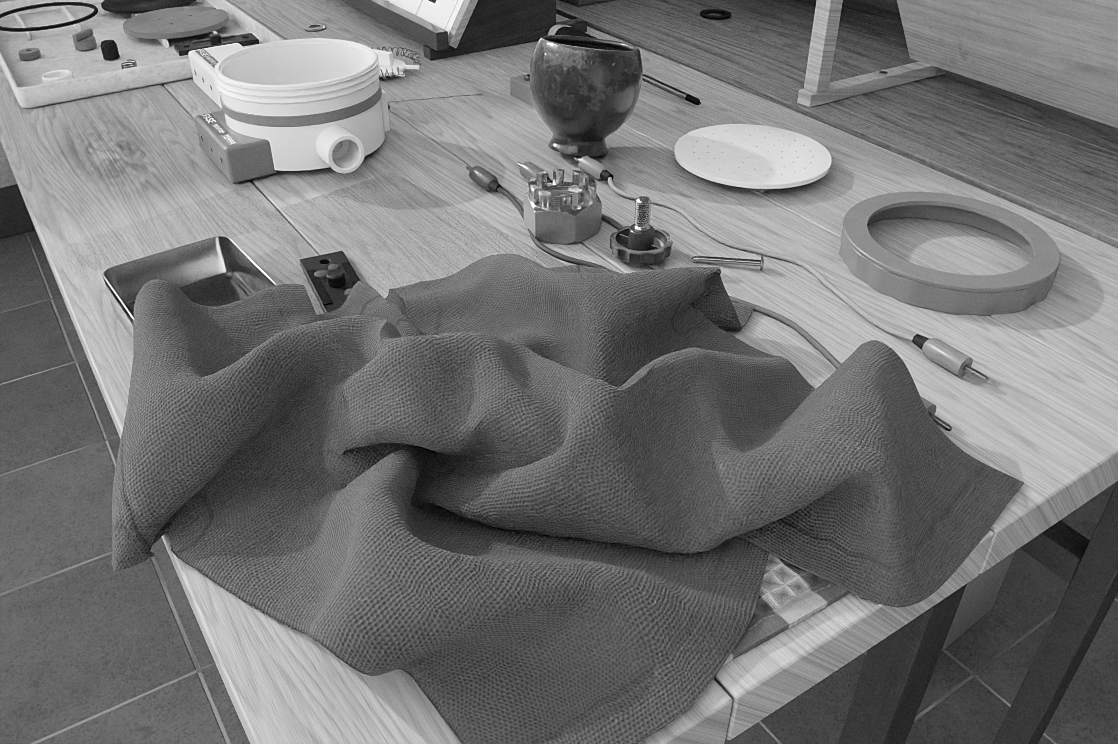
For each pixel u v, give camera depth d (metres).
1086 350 0.512
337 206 0.656
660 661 0.331
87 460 1.647
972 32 0.813
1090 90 0.755
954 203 0.621
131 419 0.395
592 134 0.698
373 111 0.710
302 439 0.423
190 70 0.881
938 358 0.493
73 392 1.812
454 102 0.831
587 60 0.662
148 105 0.827
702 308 0.512
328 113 0.675
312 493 0.410
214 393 0.383
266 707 0.325
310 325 0.405
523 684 0.328
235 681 0.334
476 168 0.681
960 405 0.470
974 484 0.417
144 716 1.224
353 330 0.415
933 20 0.842
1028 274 0.543
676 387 0.399
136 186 0.684
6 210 2.322
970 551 0.387
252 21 0.984
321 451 0.421
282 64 0.754
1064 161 0.733
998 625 1.355
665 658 0.332
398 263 0.588
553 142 0.719
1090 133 0.784
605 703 0.322
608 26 1.036
